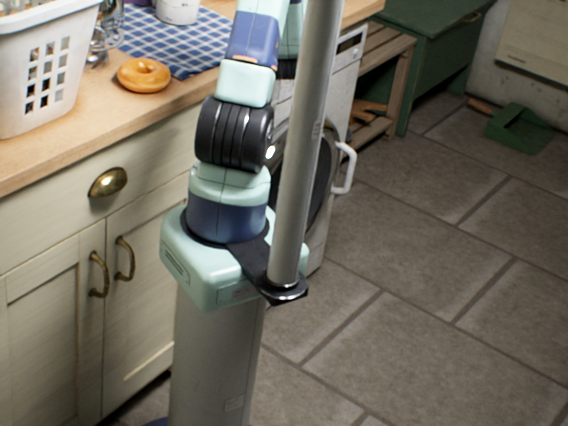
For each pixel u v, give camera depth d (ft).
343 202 10.631
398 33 11.210
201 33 6.857
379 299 9.312
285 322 8.862
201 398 6.035
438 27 11.209
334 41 4.321
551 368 8.817
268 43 5.148
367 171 11.236
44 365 6.321
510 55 12.215
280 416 7.905
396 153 11.662
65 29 5.248
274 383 8.204
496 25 12.542
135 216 6.378
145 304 7.043
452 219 10.625
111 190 5.881
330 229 10.174
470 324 9.177
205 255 5.351
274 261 5.056
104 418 7.652
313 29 4.267
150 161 6.240
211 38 6.811
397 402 8.207
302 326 8.846
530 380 8.649
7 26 4.792
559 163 11.944
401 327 9.014
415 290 9.500
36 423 6.550
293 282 5.148
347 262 9.734
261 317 5.835
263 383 8.187
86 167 5.719
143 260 6.752
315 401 8.092
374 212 10.545
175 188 6.634
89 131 5.592
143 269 6.805
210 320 5.651
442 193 11.043
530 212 10.939
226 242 5.422
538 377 8.695
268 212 5.773
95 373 6.841
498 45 12.260
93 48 6.137
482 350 8.895
